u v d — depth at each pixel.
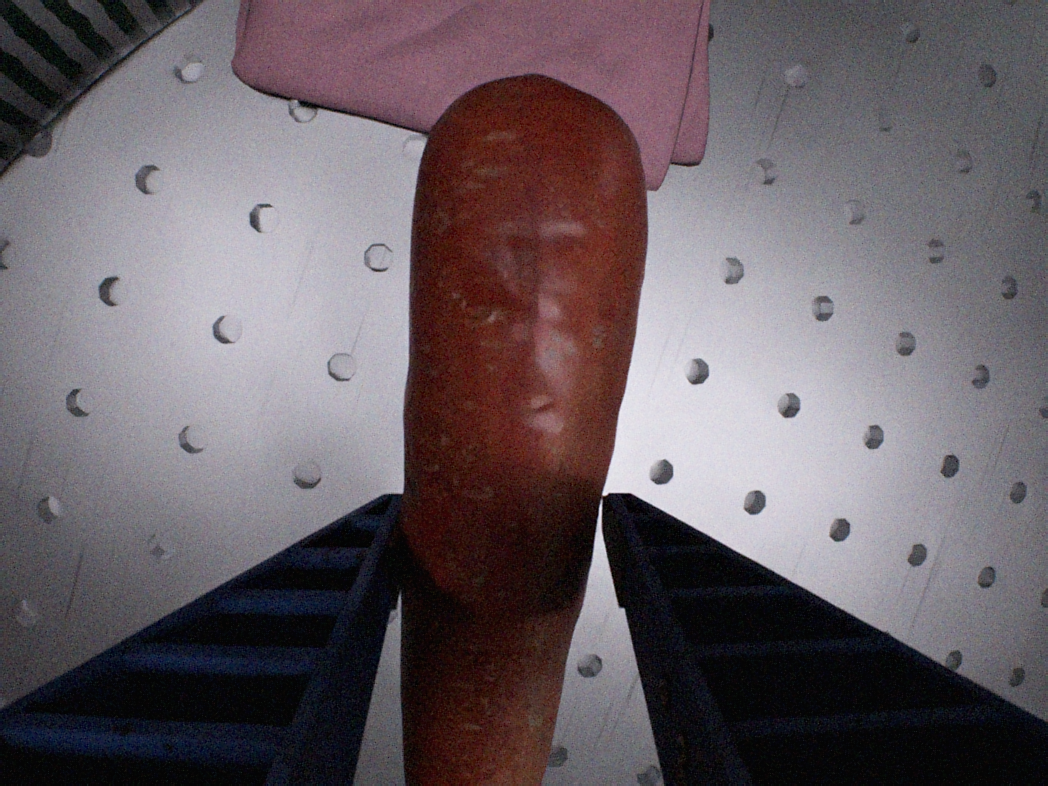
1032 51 0.373
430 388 0.118
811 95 0.355
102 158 0.307
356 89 0.299
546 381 0.112
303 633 0.102
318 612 0.101
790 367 0.368
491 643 0.121
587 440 0.118
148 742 0.070
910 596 0.394
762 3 0.346
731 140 0.351
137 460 0.323
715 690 0.088
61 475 0.318
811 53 0.352
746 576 0.112
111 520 0.324
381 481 0.342
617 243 0.114
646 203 0.121
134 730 0.070
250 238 0.321
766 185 0.356
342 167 0.324
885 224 0.368
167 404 0.323
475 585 0.118
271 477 0.333
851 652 0.087
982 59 0.368
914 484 0.387
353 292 0.331
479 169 0.109
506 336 0.111
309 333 0.329
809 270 0.364
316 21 0.290
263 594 0.102
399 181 0.329
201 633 0.098
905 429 0.382
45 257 0.307
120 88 0.305
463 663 0.122
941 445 0.387
